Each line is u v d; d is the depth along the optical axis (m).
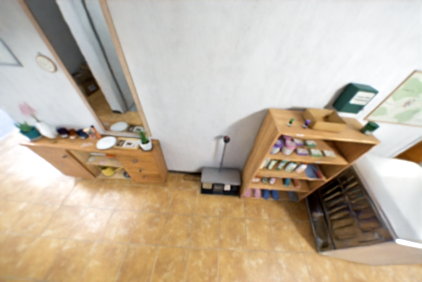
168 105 1.189
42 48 0.886
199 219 1.630
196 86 1.058
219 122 1.310
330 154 1.218
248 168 1.589
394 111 1.152
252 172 1.432
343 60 0.893
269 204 1.836
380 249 1.020
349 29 0.775
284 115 1.098
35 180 1.726
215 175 1.763
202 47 0.869
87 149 1.304
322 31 0.788
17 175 1.741
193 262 1.359
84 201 1.627
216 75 0.994
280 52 0.875
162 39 0.843
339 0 0.691
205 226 1.586
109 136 1.442
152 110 1.231
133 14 0.758
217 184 1.699
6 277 1.135
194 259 1.375
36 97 1.160
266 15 0.748
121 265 1.286
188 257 1.381
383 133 1.343
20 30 0.813
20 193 1.602
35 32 0.821
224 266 1.361
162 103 1.176
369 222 1.069
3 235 1.322
